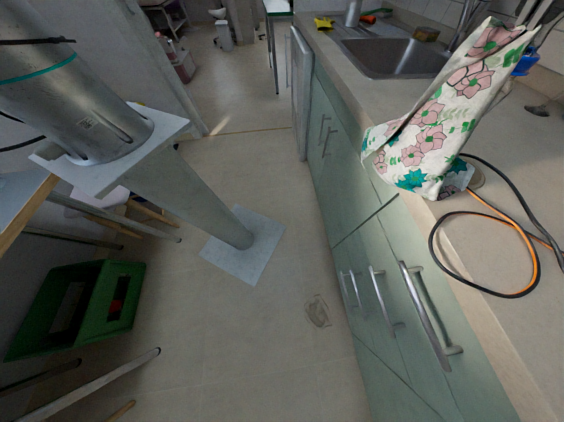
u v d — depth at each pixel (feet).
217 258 3.344
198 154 4.991
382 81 1.414
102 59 3.215
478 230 0.680
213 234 2.226
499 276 0.583
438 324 0.848
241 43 10.293
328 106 2.143
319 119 2.659
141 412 2.207
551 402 0.410
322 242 3.574
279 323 2.806
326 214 3.081
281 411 2.238
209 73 8.136
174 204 1.362
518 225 0.657
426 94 0.580
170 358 2.532
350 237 2.015
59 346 2.192
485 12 1.665
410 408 1.160
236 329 2.753
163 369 2.459
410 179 0.745
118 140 0.822
